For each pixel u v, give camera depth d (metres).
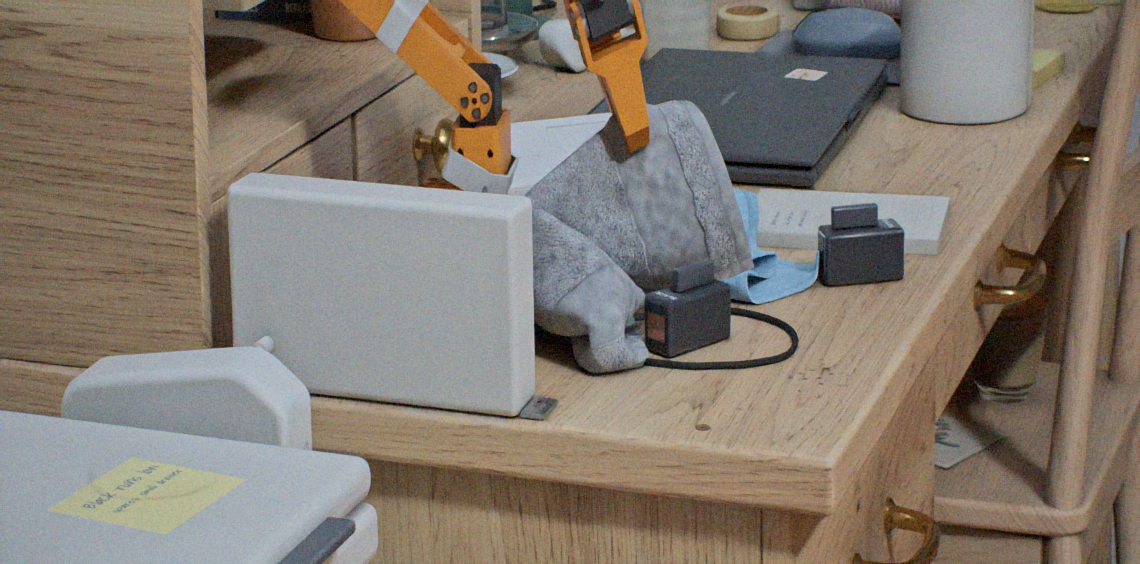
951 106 2.271
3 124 1.752
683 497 1.636
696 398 1.694
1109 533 2.974
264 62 2.020
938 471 2.519
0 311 1.783
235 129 1.845
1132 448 2.734
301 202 1.685
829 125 2.193
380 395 1.694
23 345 1.782
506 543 1.700
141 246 1.736
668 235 1.810
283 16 2.144
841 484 1.618
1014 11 2.266
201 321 1.732
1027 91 2.307
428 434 1.686
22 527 1.390
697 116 1.811
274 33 2.107
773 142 2.150
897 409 1.760
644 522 1.663
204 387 1.565
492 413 1.671
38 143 1.746
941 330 1.879
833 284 1.888
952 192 2.096
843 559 1.765
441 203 1.657
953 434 2.602
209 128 1.848
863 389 1.703
